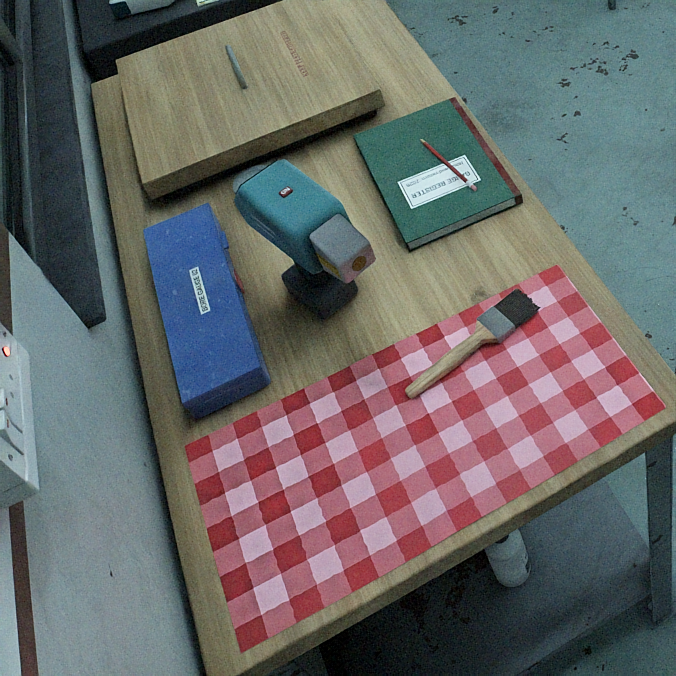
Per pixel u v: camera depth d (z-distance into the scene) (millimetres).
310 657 1402
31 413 659
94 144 1555
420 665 1427
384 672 1422
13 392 643
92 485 828
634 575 1521
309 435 1065
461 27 3286
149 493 991
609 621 1642
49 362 863
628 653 1594
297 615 898
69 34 1763
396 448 1042
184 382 1084
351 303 1224
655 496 1231
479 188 1356
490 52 3143
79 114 1534
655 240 2391
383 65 1670
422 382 1101
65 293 1069
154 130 1450
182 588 947
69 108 1378
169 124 1459
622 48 3102
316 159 1471
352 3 1858
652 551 1369
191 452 1056
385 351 1155
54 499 726
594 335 1151
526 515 985
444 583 1532
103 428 936
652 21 3222
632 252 2363
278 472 1029
